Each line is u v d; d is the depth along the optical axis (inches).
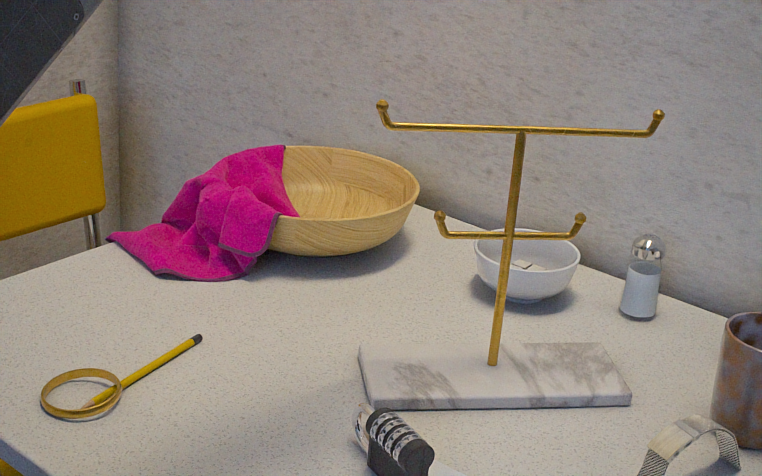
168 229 49.05
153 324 41.88
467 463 35.03
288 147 52.77
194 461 34.09
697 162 45.59
